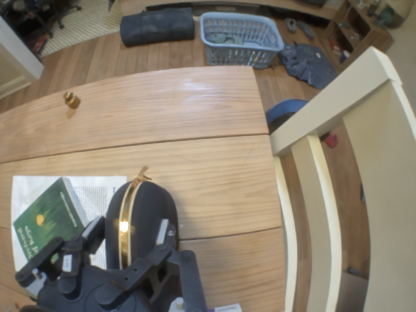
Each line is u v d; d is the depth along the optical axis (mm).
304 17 1460
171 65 1205
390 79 92
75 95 291
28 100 1133
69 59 1232
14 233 239
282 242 262
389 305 84
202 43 1275
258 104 316
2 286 200
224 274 249
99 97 312
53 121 299
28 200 258
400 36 698
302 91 1194
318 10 1121
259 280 247
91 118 301
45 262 94
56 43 1308
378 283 110
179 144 294
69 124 298
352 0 831
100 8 1431
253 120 308
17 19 1092
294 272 279
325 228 202
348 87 139
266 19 1063
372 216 136
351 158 1087
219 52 1125
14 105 1123
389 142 109
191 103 312
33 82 1180
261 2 1134
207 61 1177
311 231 237
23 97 1142
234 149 295
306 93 1192
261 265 253
